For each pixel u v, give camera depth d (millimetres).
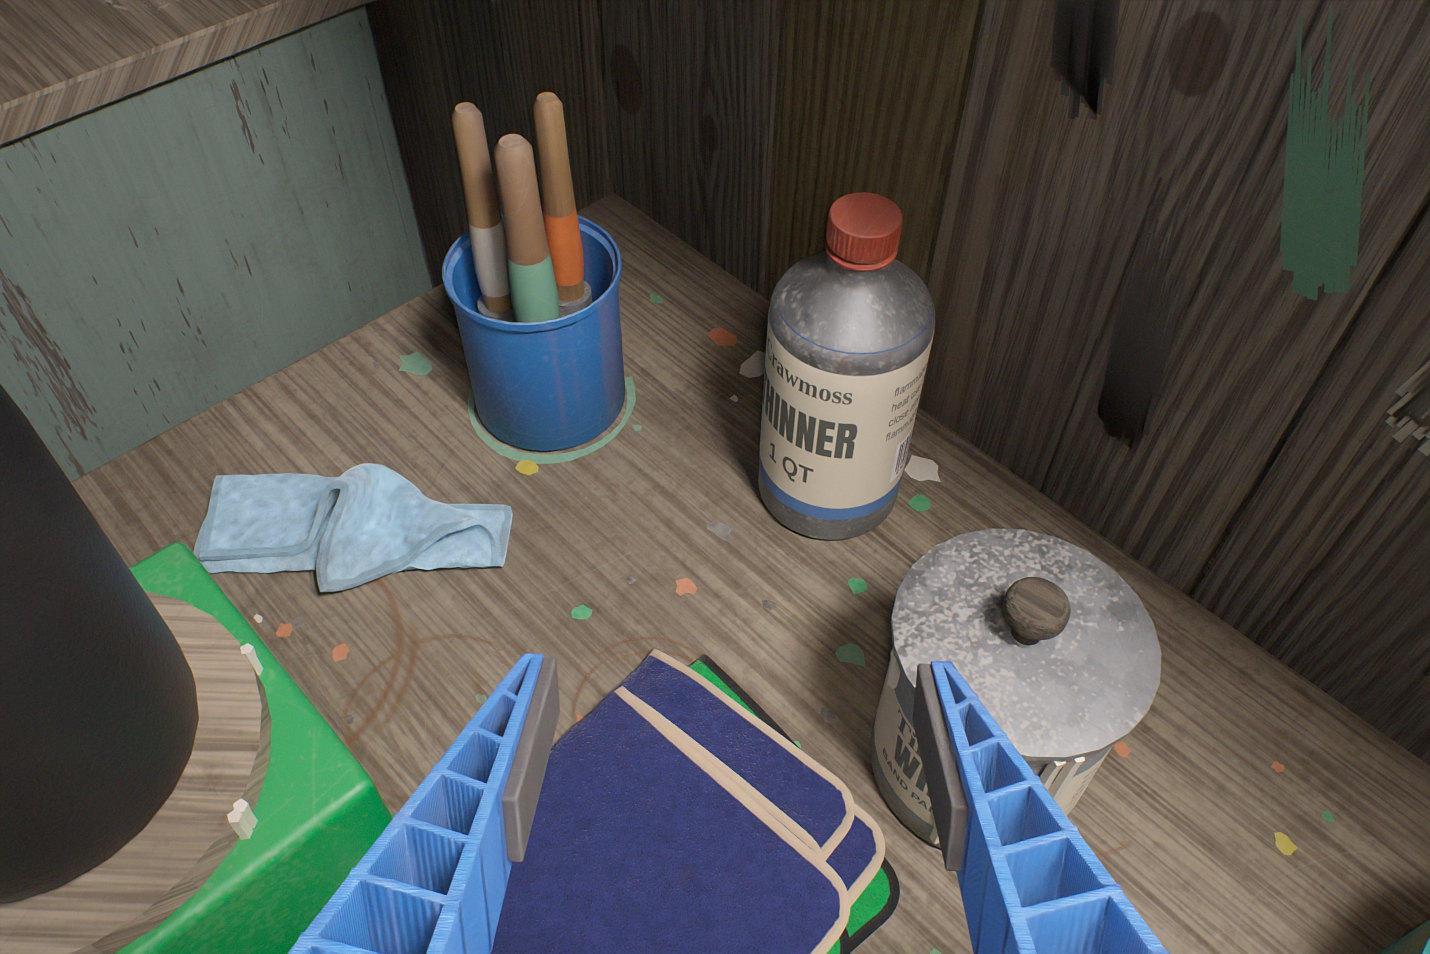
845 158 716
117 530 682
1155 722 614
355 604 652
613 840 548
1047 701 476
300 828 465
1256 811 583
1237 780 594
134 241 1008
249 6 958
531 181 588
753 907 529
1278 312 549
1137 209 577
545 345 653
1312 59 474
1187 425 628
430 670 626
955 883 556
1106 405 662
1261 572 646
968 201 659
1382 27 448
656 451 730
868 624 650
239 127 1015
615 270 674
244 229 1079
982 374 730
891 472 650
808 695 620
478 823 131
